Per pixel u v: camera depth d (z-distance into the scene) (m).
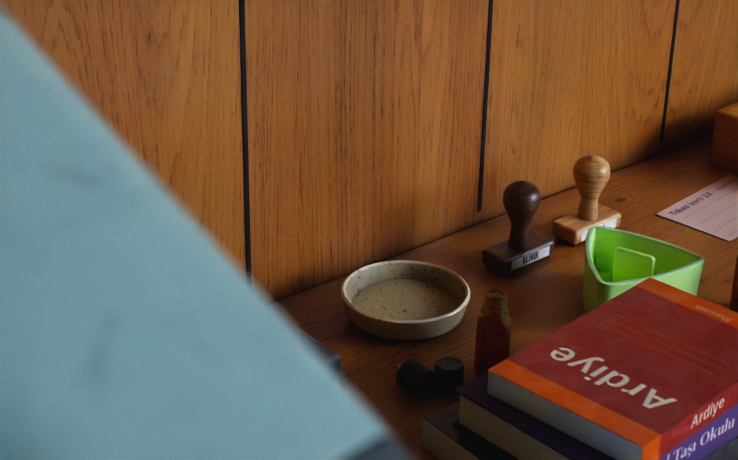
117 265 0.201
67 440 0.172
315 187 1.113
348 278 1.108
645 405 0.874
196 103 1.007
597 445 0.861
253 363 0.202
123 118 0.970
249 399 0.196
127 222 0.209
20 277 0.188
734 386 0.900
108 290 0.196
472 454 0.907
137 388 0.185
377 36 1.099
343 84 1.093
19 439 0.168
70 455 0.170
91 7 0.923
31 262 0.191
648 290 1.006
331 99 1.091
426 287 1.124
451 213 1.231
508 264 1.160
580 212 1.225
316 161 1.104
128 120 0.974
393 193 1.174
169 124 0.998
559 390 0.888
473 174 1.232
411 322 1.050
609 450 0.855
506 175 1.262
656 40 1.336
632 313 0.976
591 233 1.141
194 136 1.016
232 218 1.068
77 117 0.221
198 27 0.984
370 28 1.091
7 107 0.213
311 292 1.138
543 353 0.927
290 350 0.209
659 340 0.944
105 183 0.213
